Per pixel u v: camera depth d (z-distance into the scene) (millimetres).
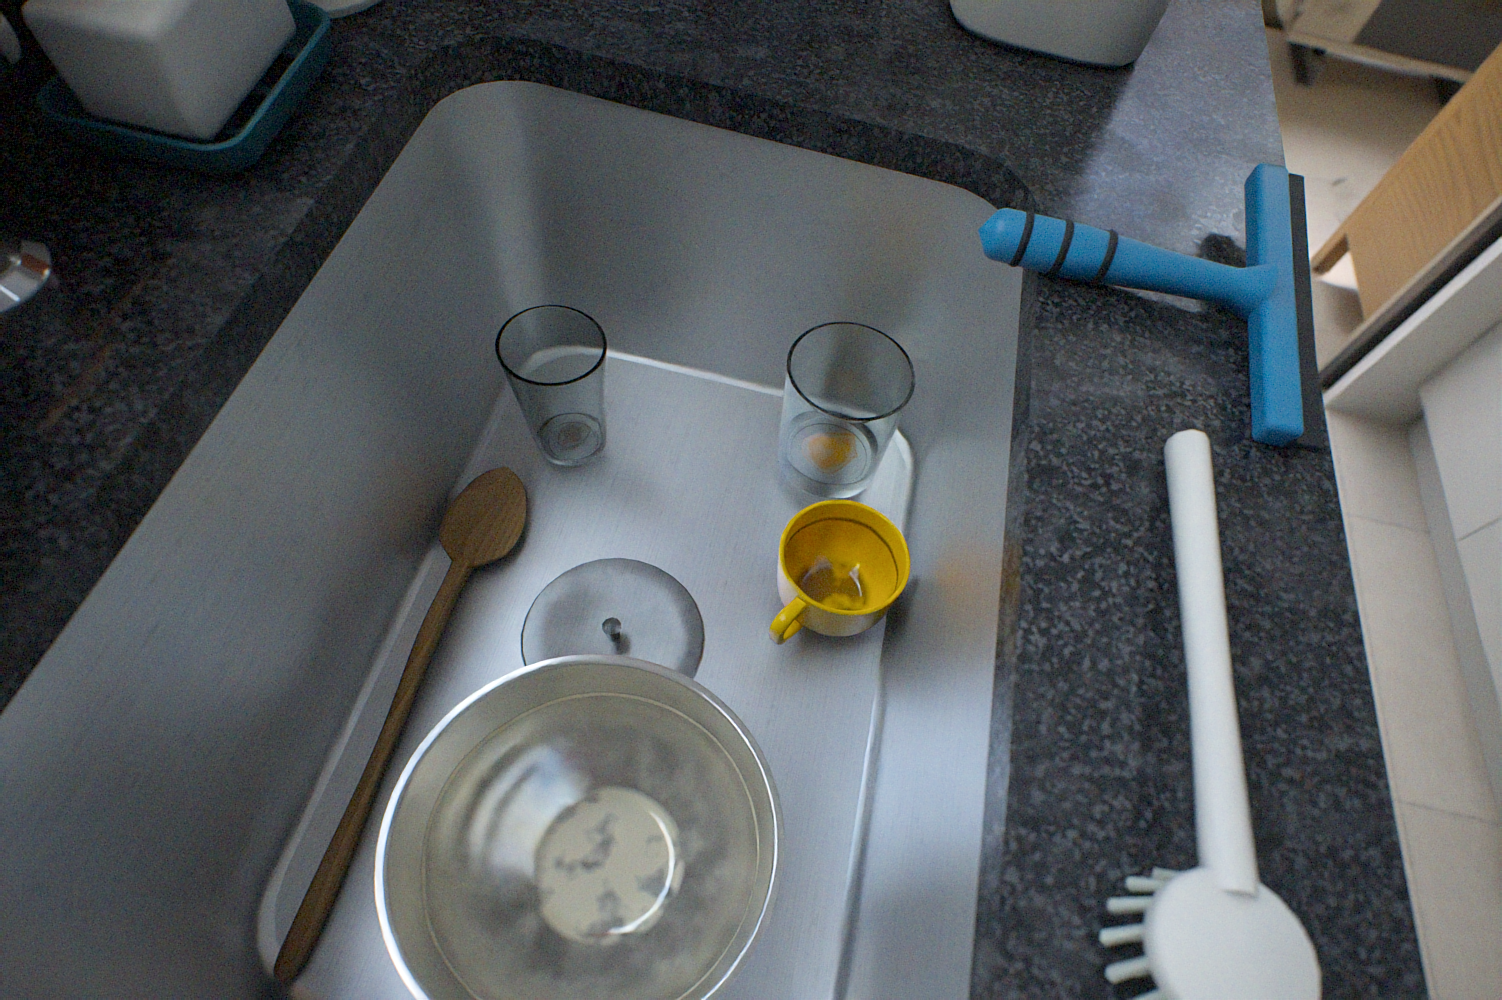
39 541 227
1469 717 1330
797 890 392
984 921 222
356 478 370
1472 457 1378
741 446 512
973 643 311
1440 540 1480
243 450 297
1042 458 288
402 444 404
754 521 487
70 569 234
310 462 336
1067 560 269
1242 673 257
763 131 383
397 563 422
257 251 287
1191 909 193
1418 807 1242
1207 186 378
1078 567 268
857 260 439
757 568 473
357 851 375
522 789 377
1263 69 433
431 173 381
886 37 403
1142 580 269
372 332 360
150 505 257
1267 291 318
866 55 394
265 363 299
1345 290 1813
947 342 457
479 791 358
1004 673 257
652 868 384
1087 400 305
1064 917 215
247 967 338
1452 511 1391
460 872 346
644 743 388
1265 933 191
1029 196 362
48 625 231
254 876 355
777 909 387
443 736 318
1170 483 280
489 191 422
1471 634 1371
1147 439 299
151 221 287
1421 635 1395
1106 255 317
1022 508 279
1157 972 191
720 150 399
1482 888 1194
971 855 256
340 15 352
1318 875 229
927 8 420
